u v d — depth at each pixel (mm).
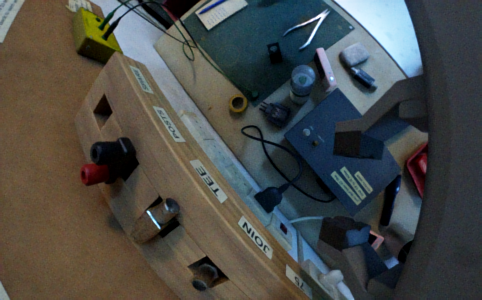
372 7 569
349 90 440
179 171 88
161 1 935
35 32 74
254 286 84
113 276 70
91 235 75
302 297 83
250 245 86
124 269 80
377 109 58
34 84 73
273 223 293
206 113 507
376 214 439
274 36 464
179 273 92
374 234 419
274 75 469
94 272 61
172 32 520
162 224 80
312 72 455
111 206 99
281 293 82
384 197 433
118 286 68
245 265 84
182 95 472
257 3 467
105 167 83
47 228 50
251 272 84
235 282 86
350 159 345
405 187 421
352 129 69
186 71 514
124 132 94
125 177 99
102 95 98
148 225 78
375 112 58
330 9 432
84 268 57
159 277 96
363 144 66
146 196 93
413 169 413
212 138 338
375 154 69
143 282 84
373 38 418
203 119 489
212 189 96
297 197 475
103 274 65
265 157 485
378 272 53
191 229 88
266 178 486
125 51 319
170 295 91
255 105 481
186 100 473
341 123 75
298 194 474
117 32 335
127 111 93
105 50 178
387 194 416
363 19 583
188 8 705
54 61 103
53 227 54
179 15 709
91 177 72
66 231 61
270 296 83
